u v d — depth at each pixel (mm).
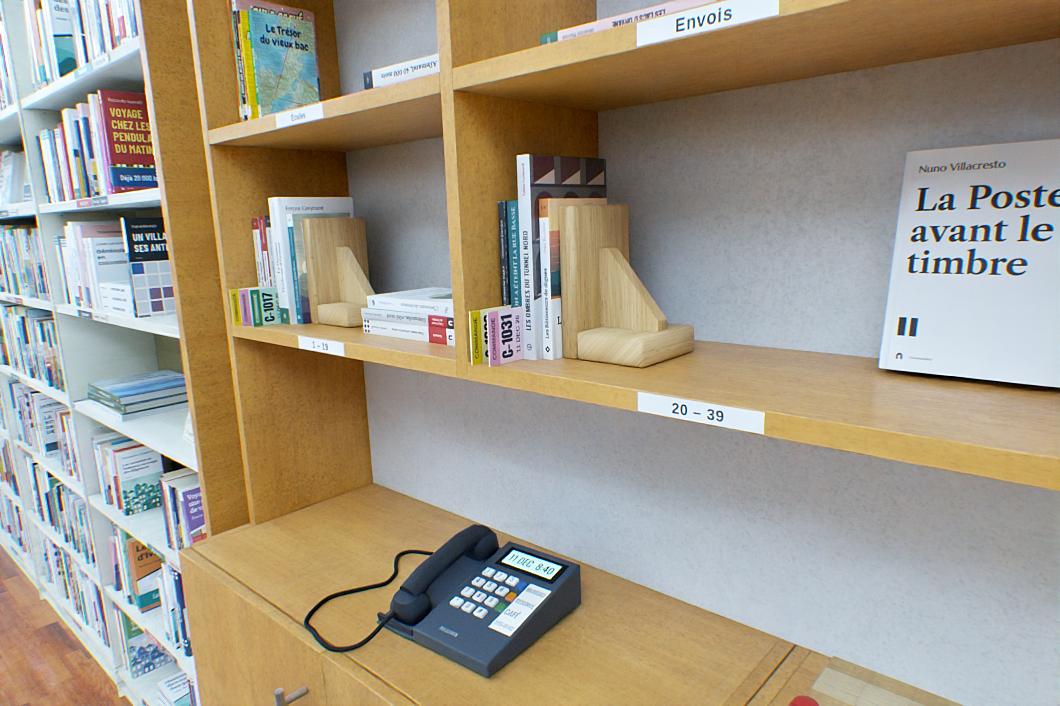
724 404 579
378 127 991
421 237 1201
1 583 2910
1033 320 580
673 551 955
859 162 714
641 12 639
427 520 1249
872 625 786
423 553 1119
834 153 728
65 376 1962
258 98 1109
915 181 644
